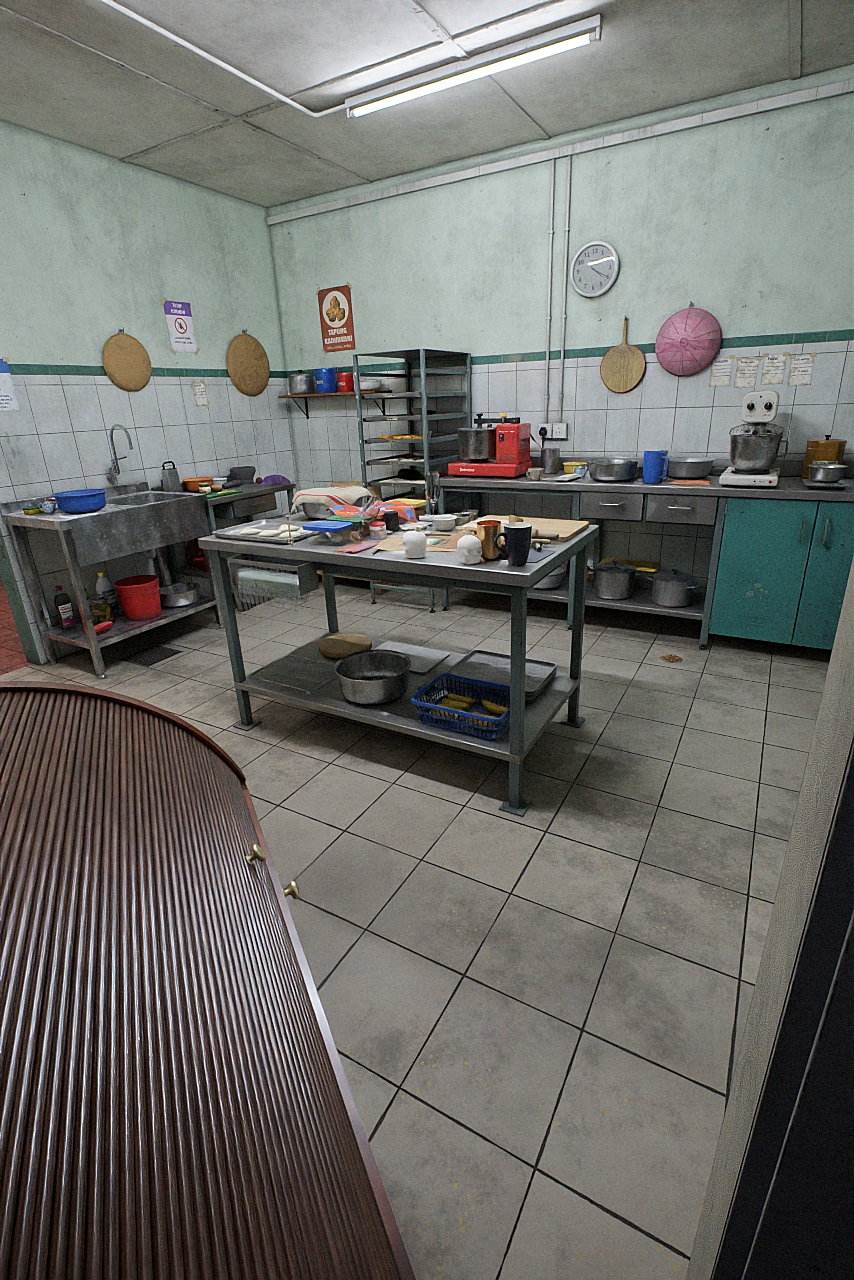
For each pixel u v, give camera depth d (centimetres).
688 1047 130.1
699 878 175.4
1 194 293.5
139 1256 29.1
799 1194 26.8
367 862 186.7
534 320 370.8
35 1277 26.6
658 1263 97.5
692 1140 113.7
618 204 328.8
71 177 319.6
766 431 308.6
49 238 315.1
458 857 187.3
